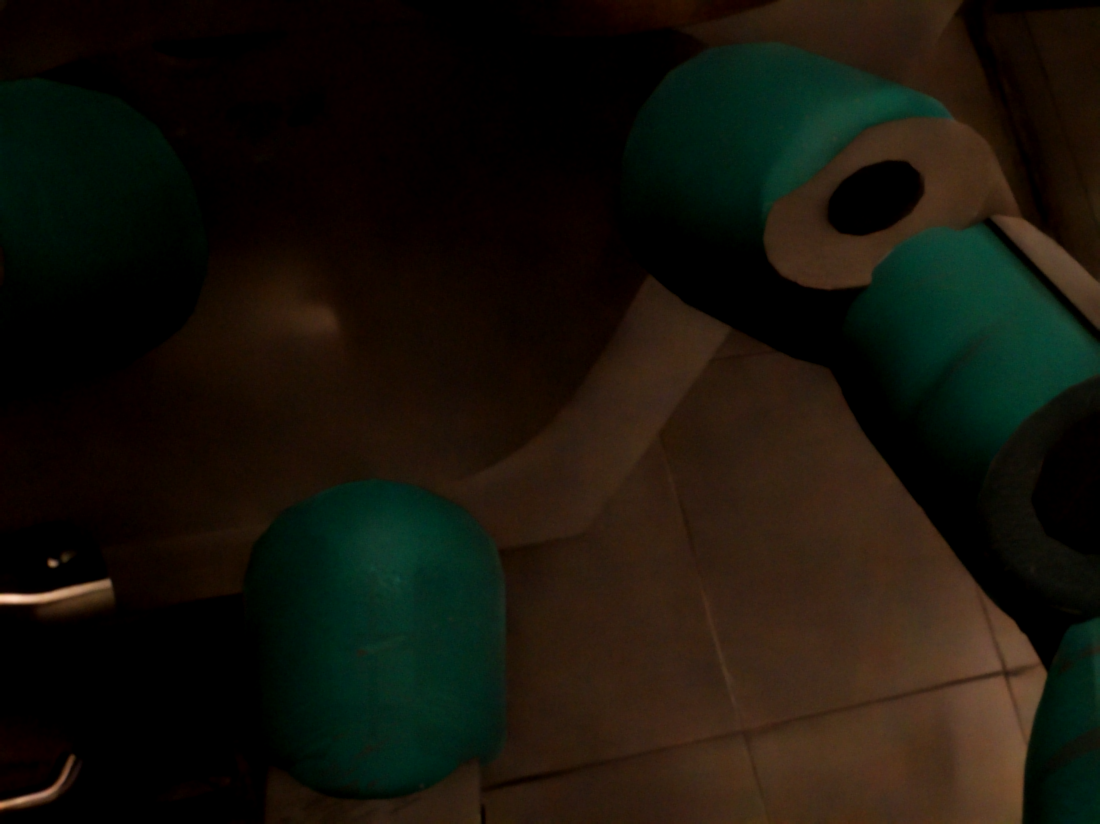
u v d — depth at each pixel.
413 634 0.202
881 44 0.697
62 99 0.171
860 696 2.196
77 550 0.722
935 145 0.169
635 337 0.882
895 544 2.276
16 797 0.587
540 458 0.991
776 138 0.173
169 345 0.970
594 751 2.067
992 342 0.150
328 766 0.199
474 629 0.207
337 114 0.904
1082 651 0.128
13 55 0.556
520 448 0.981
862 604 2.235
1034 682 2.279
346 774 0.199
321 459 0.990
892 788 2.172
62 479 0.937
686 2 0.589
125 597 1.002
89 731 1.400
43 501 0.928
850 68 0.181
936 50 2.537
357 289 1.003
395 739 0.200
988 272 0.156
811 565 2.229
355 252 0.996
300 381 0.993
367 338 1.004
